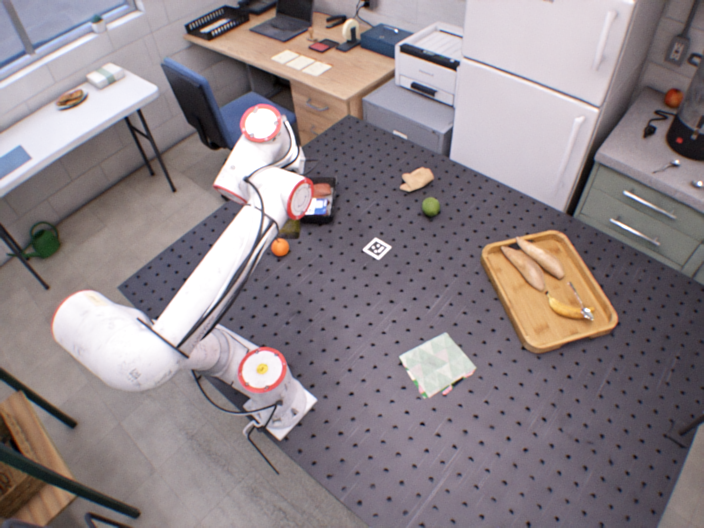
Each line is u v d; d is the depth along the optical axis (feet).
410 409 3.966
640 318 4.372
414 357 4.259
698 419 3.332
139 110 7.893
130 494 5.745
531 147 5.558
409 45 6.711
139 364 2.222
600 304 4.466
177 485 5.823
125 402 6.600
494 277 4.646
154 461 6.033
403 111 6.809
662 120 5.411
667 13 5.129
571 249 4.817
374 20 8.551
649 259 4.821
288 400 3.683
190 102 7.375
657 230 5.249
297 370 4.255
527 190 6.040
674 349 4.129
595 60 4.128
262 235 2.560
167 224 8.907
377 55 7.839
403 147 6.209
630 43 4.328
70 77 7.850
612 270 4.759
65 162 8.640
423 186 5.706
